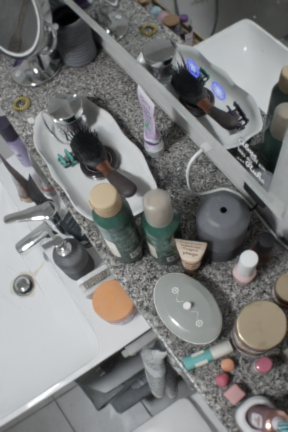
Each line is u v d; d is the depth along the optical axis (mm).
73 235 946
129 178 682
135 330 933
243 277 567
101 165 668
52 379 945
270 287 587
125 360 1174
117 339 929
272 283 589
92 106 735
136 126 729
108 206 466
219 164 671
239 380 540
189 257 564
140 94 590
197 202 656
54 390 895
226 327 572
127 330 935
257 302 491
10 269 1143
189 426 1200
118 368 1167
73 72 801
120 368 1166
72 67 807
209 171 676
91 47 782
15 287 1107
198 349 564
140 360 1170
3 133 996
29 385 961
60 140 729
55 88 789
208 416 1246
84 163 679
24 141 746
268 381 534
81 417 1664
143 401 1666
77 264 905
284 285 552
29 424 1670
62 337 1028
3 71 829
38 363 1000
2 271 1142
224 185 662
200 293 560
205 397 536
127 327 938
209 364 554
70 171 701
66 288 1016
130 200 666
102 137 722
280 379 533
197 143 697
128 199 667
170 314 553
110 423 1642
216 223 519
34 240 959
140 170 678
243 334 478
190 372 552
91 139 680
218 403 530
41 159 724
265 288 588
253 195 522
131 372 1158
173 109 700
